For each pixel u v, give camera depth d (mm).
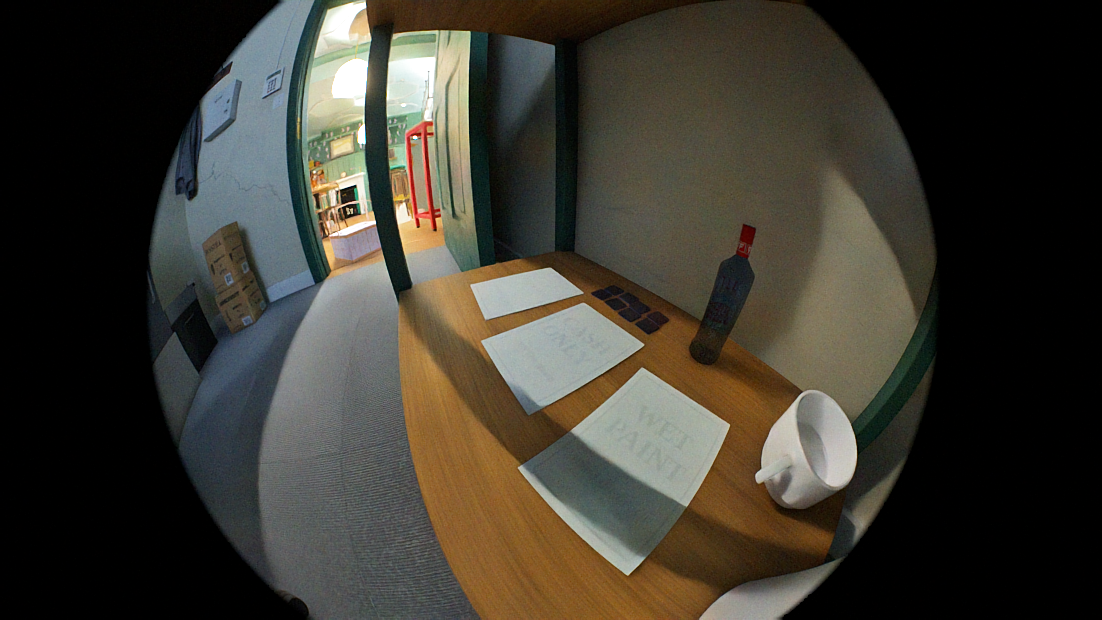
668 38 149
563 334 264
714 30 87
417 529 187
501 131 703
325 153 3370
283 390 327
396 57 1665
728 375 191
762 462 94
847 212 71
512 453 145
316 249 893
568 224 487
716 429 141
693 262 292
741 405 156
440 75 602
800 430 96
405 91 3060
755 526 55
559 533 92
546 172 551
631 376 208
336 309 698
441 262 1073
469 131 409
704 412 158
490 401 186
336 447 266
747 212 196
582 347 244
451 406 179
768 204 166
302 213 728
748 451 113
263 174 451
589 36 241
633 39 192
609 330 269
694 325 273
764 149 142
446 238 1201
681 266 313
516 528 95
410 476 265
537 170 585
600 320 287
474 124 406
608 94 299
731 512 76
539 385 201
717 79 140
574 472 130
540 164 563
